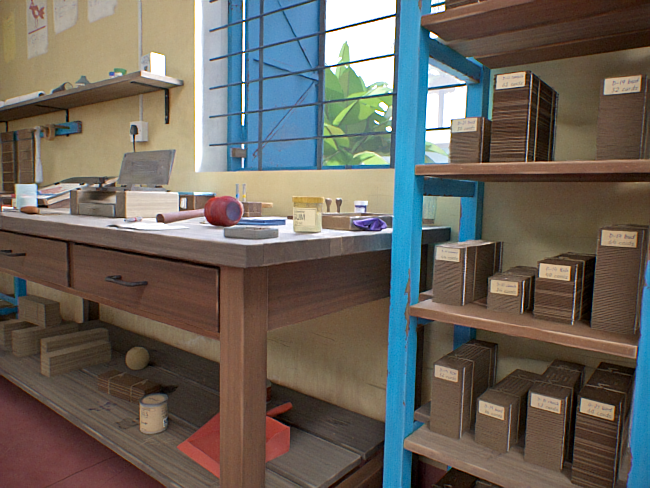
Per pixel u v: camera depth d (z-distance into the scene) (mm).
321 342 1642
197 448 1244
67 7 2622
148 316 990
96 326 2369
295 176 1670
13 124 3191
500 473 878
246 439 831
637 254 779
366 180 1489
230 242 751
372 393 1523
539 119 934
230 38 2078
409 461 1027
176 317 916
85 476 1481
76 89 2200
